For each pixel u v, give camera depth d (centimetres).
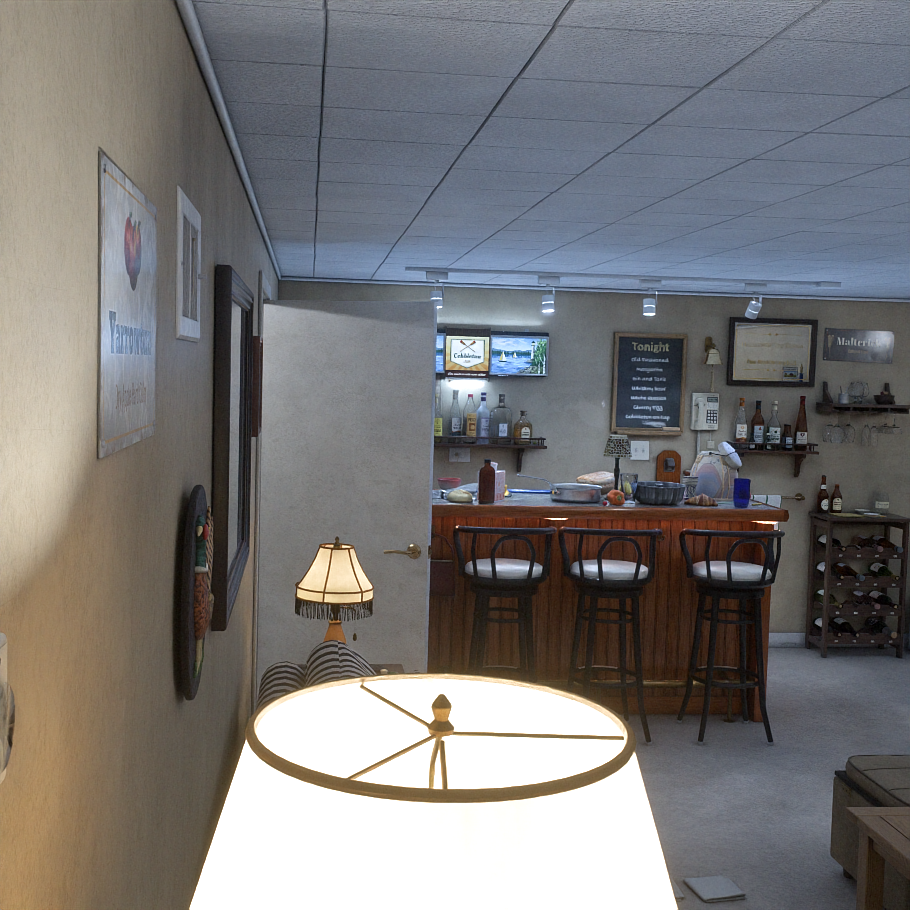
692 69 196.0
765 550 534.6
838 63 190.1
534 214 382.9
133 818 137.1
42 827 88.8
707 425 723.5
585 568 537.4
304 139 265.9
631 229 415.3
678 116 231.2
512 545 573.3
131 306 124.5
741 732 562.7
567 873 72.6
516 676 578.4
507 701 97.7
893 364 738.2
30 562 82.6
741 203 345.9
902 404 740.9
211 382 232.2
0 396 73.7
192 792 211.2
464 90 214.6
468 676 97.8
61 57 89.9
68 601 96.2
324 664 340.6
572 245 473.8
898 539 747.3
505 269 596.8
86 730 105.7
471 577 530.7
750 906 380.0
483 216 391.0
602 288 711.4
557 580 577.2
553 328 711.4
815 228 400.1
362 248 510.5
